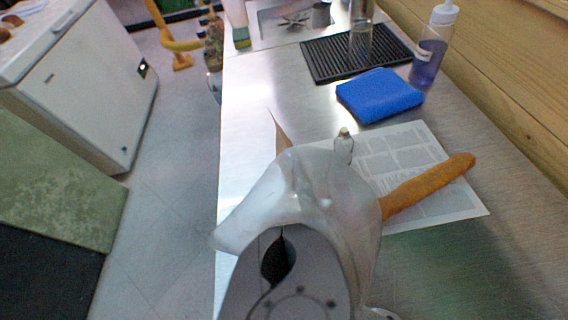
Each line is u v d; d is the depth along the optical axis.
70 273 1.145
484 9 0.481
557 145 0.401
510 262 0.344
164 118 2.046
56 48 1.309
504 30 0.449
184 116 2.021
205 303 1.138
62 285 1.099
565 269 0.330
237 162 0.534
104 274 1.299
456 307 0.323
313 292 0.107
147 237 1.393
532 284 0.325
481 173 0.431
